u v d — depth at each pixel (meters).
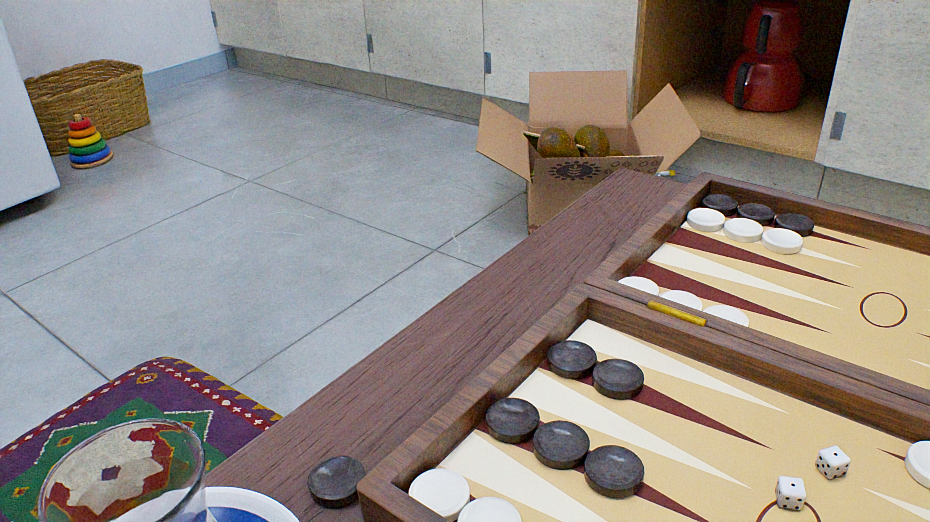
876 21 1.207
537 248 0.525
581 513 0.309
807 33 1.792
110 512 0.255
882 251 0.486
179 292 1.272
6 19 1.949
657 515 0.306
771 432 0.345
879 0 1.189
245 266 1.341
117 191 1.676
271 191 1.631
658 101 1.472
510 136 1.424
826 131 1.364
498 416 0.356
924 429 0.327
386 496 0.302
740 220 0.521
